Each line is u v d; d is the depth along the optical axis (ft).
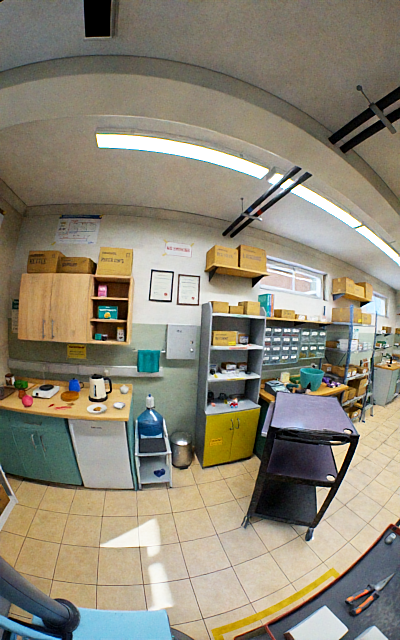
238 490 4.641
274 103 1.552
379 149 1.850
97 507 3.363
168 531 3.053
